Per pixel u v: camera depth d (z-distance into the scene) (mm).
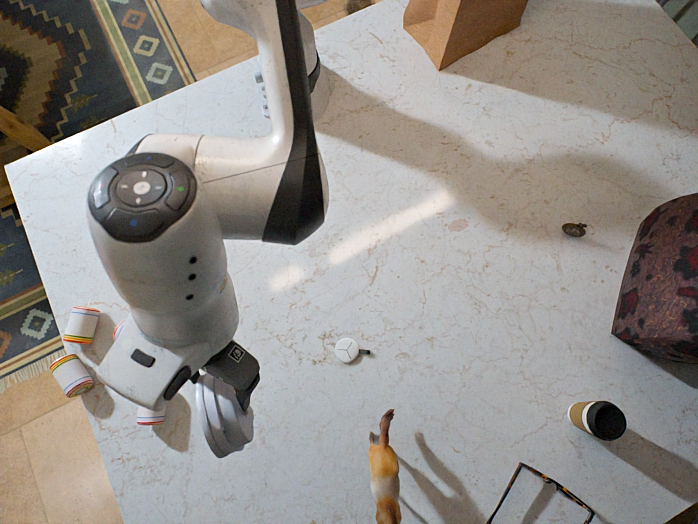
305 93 354
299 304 889
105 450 820
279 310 886
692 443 811
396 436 820
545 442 814
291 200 353
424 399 837
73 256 922
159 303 304
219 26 2159
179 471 809
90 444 1655
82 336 835
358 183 958
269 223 363
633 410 827
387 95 1016
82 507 1599
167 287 293
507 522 780
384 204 944
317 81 919
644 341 763
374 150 979
